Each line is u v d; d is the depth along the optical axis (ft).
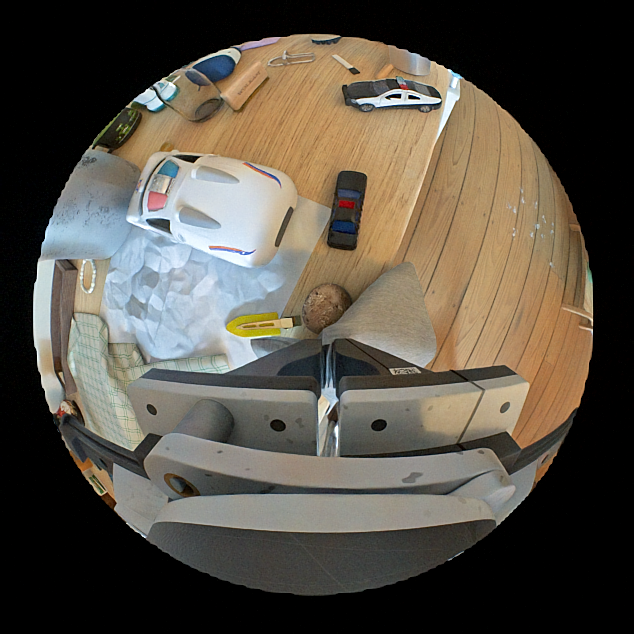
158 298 0.920
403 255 3.055
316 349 0.326
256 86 0.702
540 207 2.487
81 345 1.099
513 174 2.528
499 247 2.772
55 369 1.137
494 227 2.750
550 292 2.639
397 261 3.079
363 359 0.280
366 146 0.709
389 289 0.571
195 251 0.862
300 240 0.788
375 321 0.472
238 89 0.643
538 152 2.177
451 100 1.425
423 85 0.545
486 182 2.673
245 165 0.594
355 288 0.776
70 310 1.057
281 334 0.838
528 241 2.645
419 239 2.990
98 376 1.083
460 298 2.975
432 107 0.600
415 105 0.605
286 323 0.787
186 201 0.598
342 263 0.774
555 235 2.477
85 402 1.186
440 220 2.902
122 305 0.972
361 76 0.659
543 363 2.773
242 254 0.646
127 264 0.940
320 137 0.731
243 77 0.605
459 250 2.902
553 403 2.749
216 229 0.613
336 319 0.702
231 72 0.705
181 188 0.593
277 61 0.698
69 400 1.193
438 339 3.093
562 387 2.680
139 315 0.954
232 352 0.880
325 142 0.731
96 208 0.638
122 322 0.984
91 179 0.541
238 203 0.598
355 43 0.605
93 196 0.593
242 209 0.603
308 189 0.764
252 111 0.757
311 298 0.699
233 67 0.677
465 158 2.684
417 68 0.536
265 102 0.743
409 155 0.687
